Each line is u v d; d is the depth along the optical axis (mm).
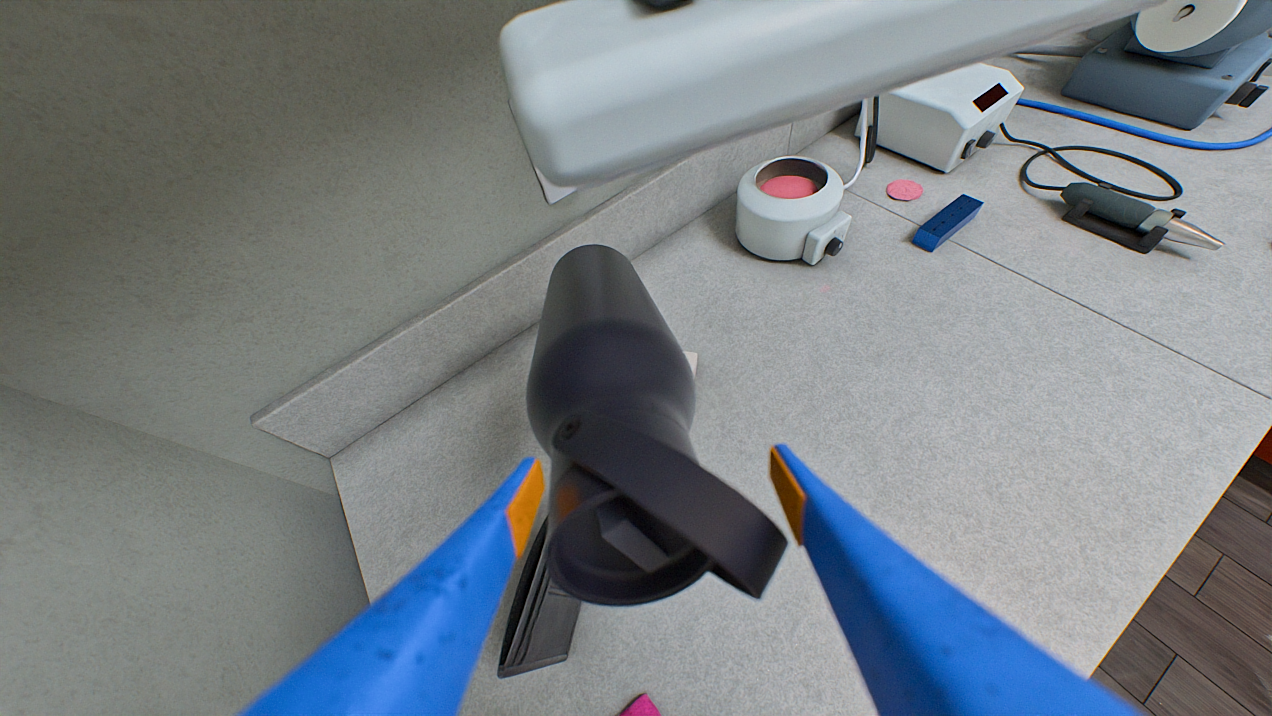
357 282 396
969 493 363
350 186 343
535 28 114
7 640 218
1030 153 578
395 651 56
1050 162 563
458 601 67
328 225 351
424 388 506
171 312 324
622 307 172
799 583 347
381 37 296
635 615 353
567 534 115
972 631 52
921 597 57
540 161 109
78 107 237
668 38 99
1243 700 865
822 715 301
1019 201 534
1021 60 702
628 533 107
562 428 121
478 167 395
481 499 431
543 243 483
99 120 245
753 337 486
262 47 265
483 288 465
